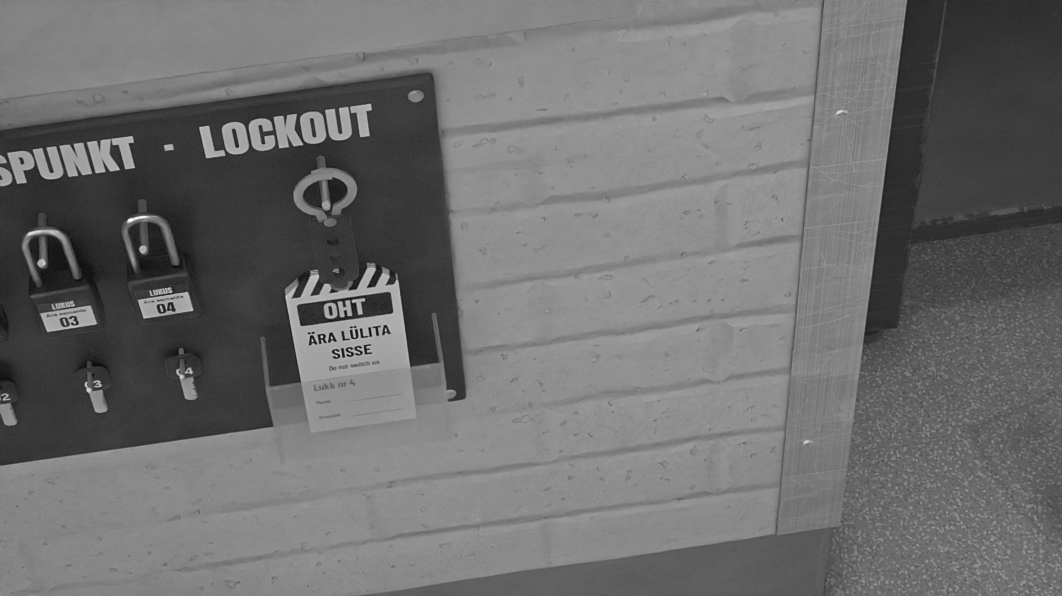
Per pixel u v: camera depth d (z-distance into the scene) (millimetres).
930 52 1885
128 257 1474
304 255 1530
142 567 1812
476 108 1454
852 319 1688
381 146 1457
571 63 1435
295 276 1545
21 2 1027
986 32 2199
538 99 1456
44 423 1633
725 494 1854
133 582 1827
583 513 1845
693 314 1658
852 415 1787
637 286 1622
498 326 1635
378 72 1416
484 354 1659
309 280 1544
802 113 1504
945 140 2120
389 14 1067
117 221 1476
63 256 1495
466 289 1597
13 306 1527
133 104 1406
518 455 1767
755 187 1556
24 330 1548
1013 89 2155
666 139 1504
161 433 1663
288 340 1599
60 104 1397
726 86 1472
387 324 1582
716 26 1428
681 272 1617
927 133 2126
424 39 1083
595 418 1743
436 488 1786
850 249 1622
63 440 1652
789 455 1819
